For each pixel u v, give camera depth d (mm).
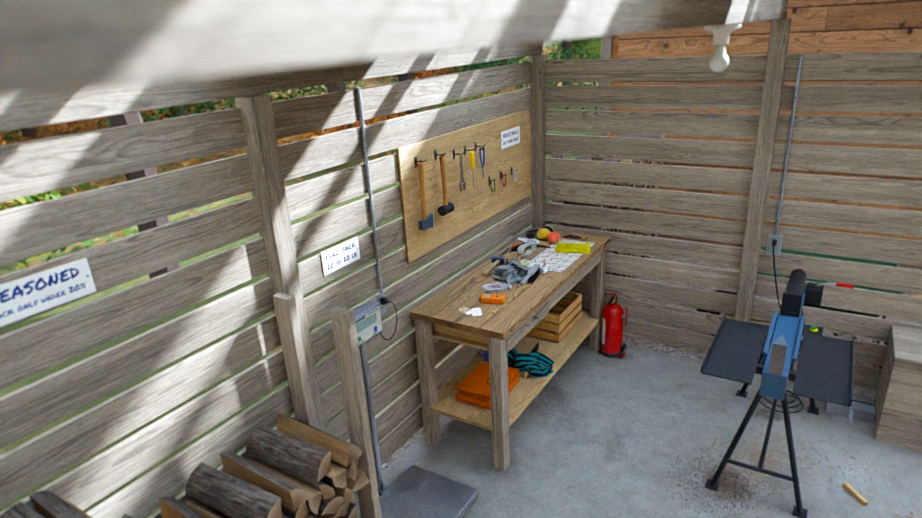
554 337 3981
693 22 1445
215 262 2152
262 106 2139
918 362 3038
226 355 2256
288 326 2330
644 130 3831
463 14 609
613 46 5646
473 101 3466
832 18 4681
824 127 3300
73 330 1768
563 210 4332
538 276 3540
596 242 4036
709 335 4078
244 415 2375
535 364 3666
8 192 1572
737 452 3274
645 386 3923
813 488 2991
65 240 1711
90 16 314
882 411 3221
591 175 4127
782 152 3453
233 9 386
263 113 2148
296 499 2009
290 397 2577
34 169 1616
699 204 3805
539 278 3510
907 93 3053
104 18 320
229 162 2138
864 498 2878
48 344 1714
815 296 3327
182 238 2026
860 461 3149
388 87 2810
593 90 3919
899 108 3092
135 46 337
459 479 3204
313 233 2544
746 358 2748
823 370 2618
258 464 2282
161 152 1916
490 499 3053
